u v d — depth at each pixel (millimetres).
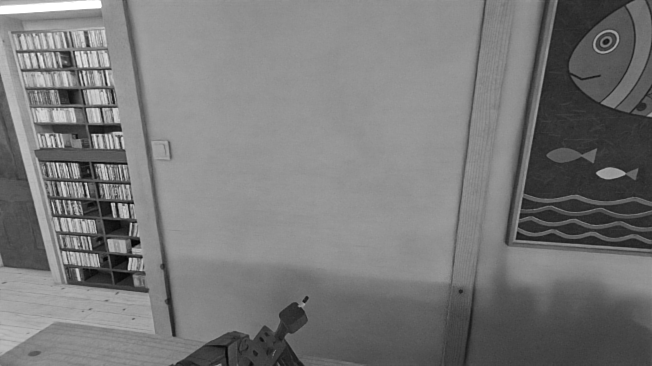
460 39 941
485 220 1059
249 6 1033
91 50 2094
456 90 977
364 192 1116
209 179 1224
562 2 858
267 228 1229
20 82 2267
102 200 2328
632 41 851
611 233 979
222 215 1254
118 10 1103
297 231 1207
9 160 2616
